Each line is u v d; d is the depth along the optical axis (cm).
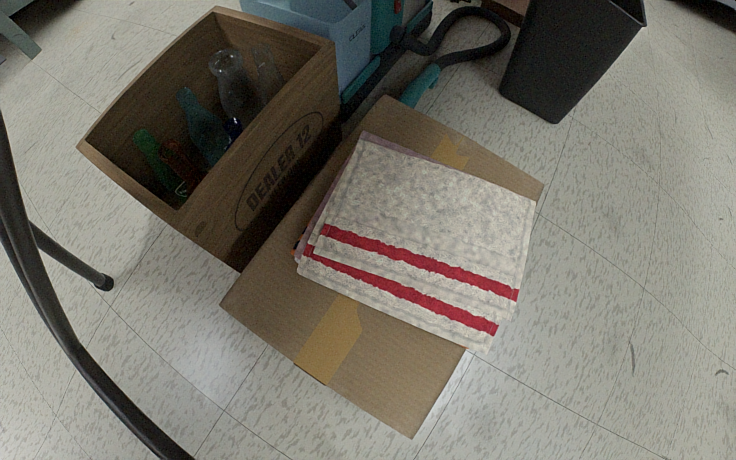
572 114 69.4
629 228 60.2
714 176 66.9
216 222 41.0
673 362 50.2
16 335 50.6
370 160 44.1
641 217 61.1
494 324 38.3
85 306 54.0
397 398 37.1
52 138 67.5
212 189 36.8
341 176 43.7
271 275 41.7
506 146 65.6
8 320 51.6
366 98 69.0
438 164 43.4
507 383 51.0
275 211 55.3
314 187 45.7
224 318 54.2
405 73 71.6
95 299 54.5
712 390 46.9
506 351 52.7
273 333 39.4
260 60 52.7
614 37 39.4
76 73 75.7
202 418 48.7
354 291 40.0
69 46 81.8
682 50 89.7
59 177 63.4
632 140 68.0
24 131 69.5
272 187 50.0
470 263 39.7
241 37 49.3
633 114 71.2
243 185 42.4
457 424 49.0
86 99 71.3
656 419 46.3
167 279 56.1
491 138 66.2
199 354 52.1
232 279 56.3
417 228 41.0
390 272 39.3
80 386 48.8
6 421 44.2
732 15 105.8
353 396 37.2
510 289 38.8
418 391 37.4
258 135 39.5
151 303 54.7
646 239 59.4
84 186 62.4
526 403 49.8
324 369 38.2
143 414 18.9
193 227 37.0
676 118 73.2
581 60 48.9
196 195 35.1
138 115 45.4
